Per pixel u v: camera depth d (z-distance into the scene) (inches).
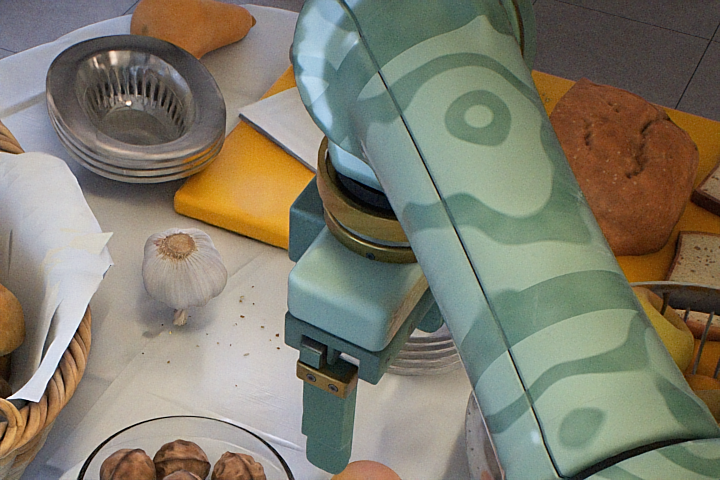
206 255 37.63
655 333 18.70
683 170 40.43
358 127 21.18
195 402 38.11
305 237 25.67
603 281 18.70
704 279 40.06
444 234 19.64
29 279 36.33
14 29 106.56
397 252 23.81
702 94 102.42
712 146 45.06
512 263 18.88
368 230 23.41
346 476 33.55
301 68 21.72
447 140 19.78
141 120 45.82
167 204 43.90
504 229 19.08
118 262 42.01
